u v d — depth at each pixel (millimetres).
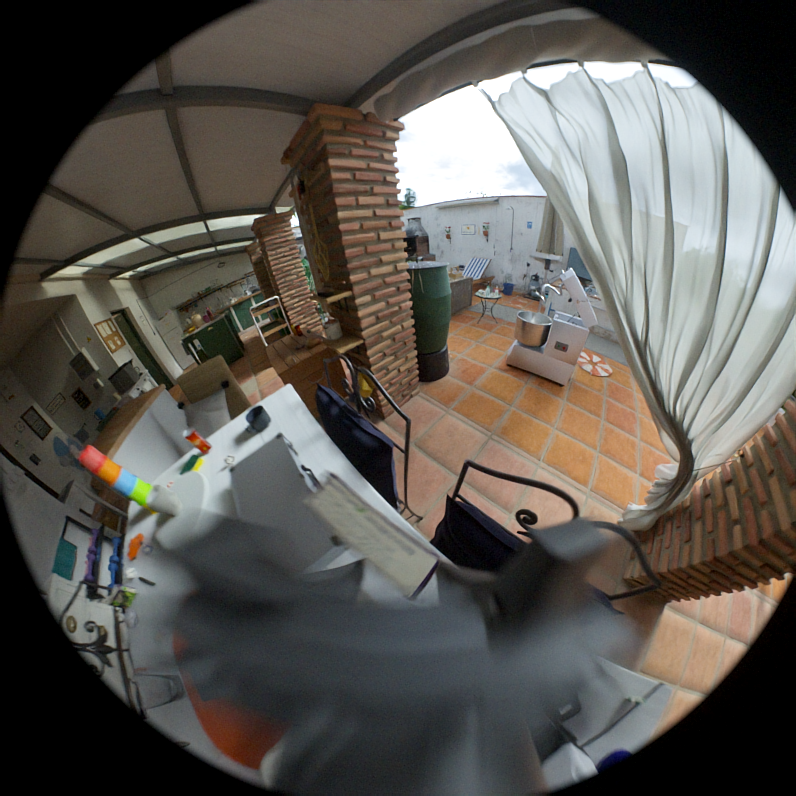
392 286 1140
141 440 566
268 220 1604
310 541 311
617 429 1255
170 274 2484
